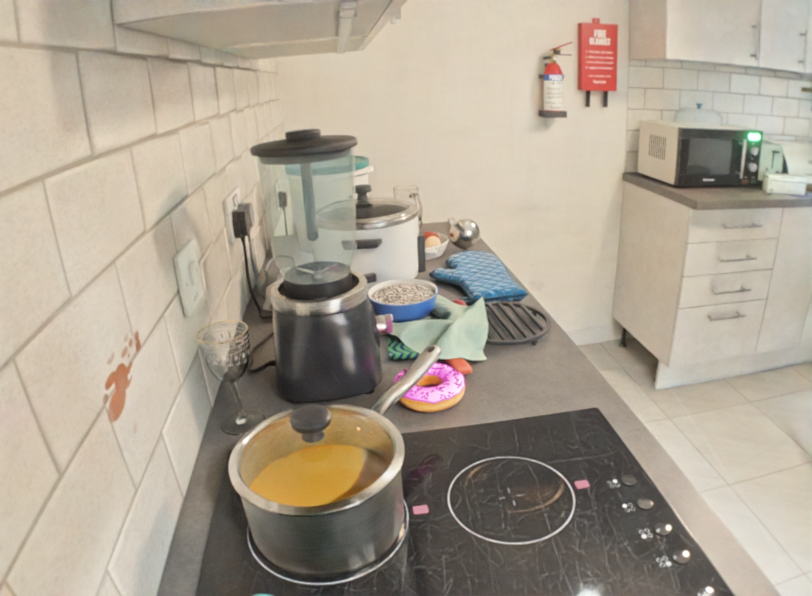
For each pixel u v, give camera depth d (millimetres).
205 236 857
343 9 557
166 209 663
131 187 547
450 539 548
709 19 1941
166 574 512
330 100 2211
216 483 648
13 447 298
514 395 807
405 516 583
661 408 2260
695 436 2057
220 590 489
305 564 496
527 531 551
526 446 685
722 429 2079
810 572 1364
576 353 914
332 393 795
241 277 1127
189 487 641
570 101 2337
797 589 1320
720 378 2435
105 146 479
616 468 631
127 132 537
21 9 318
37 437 329
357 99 2224
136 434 504
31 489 311
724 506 1684
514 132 2365
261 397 832
